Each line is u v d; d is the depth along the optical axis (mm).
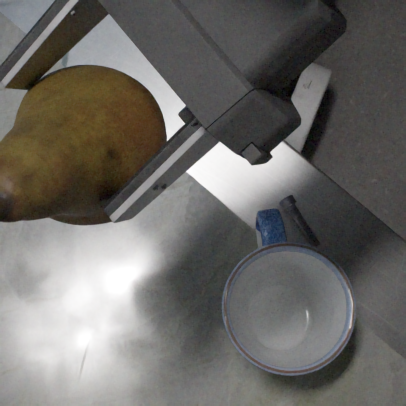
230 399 714
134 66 776
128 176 390
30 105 385
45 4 788
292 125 358
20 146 340
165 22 345
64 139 351
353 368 720
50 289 732
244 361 720
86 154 359
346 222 747
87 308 729
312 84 1519
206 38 341
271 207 750
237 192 752
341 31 361
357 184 1683
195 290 733
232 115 341
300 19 331
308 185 754
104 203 390
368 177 1686
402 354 724
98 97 386
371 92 1723
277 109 346
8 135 353
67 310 728
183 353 721
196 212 747
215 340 724
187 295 732
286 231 745
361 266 739
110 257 738
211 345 723
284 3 332
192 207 748
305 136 1512
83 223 413
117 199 376
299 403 714
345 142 1700
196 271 736
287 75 361
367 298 734
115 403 712
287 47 336
